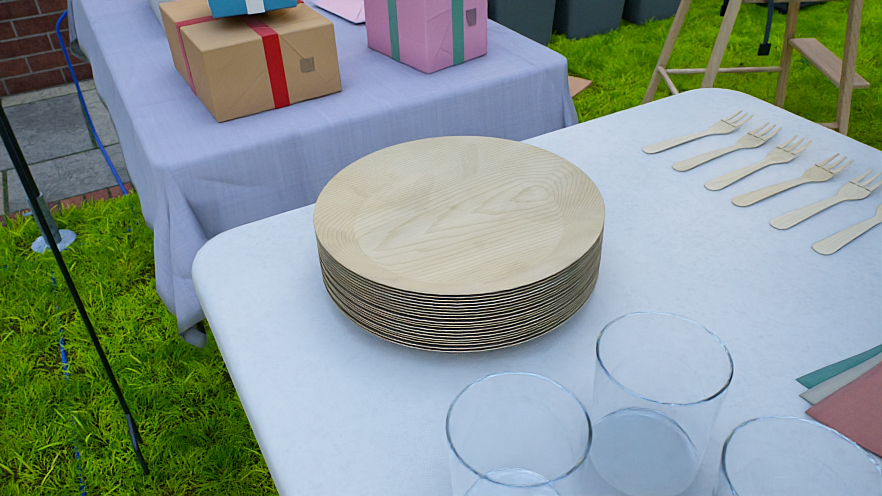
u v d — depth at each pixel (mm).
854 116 2485
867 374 522
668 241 673
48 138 2593
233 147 867
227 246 693
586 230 570
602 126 878
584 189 619
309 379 542
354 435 496
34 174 2371
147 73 1076
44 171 2386
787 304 593
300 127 903
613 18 3247
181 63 1018
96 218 2095
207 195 874
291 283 641
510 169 674
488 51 1099
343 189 638
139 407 1499
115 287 1808
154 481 1319
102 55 1194
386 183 665
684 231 686
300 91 955
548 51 1090
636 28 3270
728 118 866
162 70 1084
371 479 466
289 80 938
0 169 2408
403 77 1026
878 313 580
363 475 469
